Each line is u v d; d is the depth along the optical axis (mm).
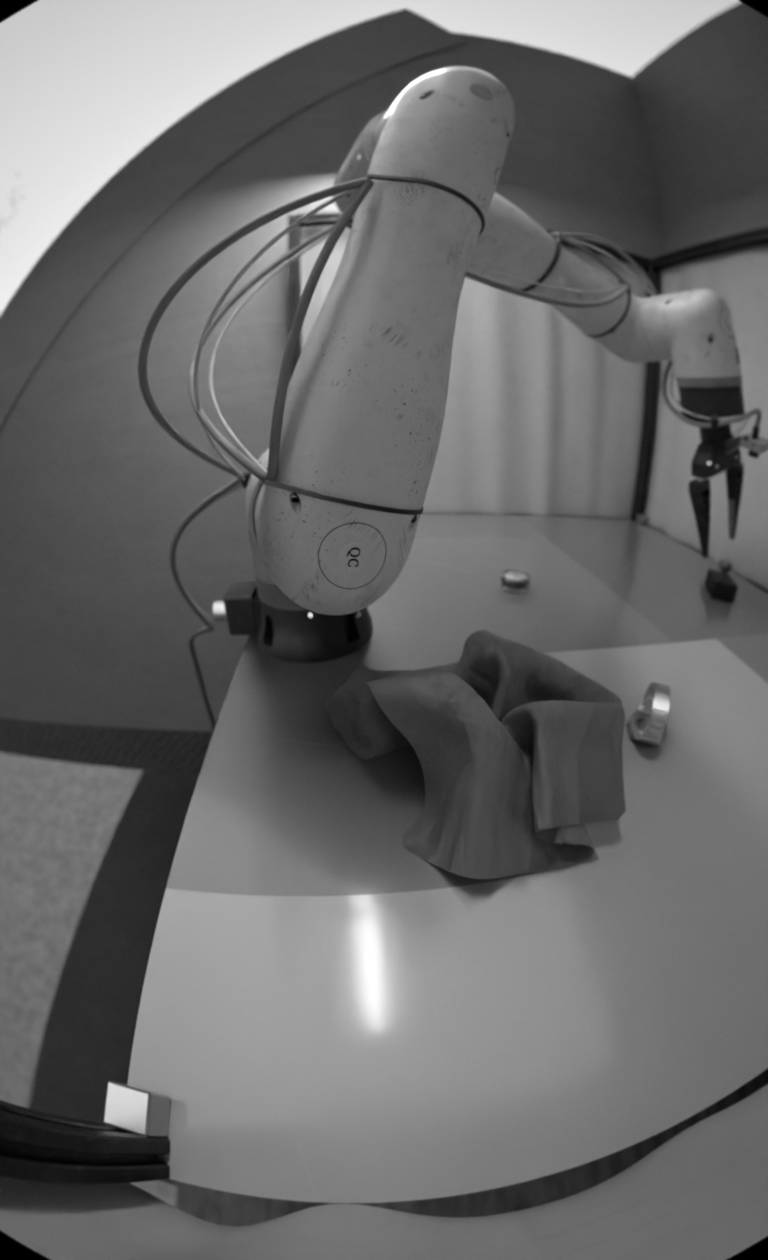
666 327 420
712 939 191
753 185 385
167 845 2738
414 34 410
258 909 246
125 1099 97
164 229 783
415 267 226
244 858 282
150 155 619
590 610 640
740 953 174
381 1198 76
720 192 501
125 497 1169
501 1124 116
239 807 325
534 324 945
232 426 1103
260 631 541
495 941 225
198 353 278
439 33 403
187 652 1439
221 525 1239
